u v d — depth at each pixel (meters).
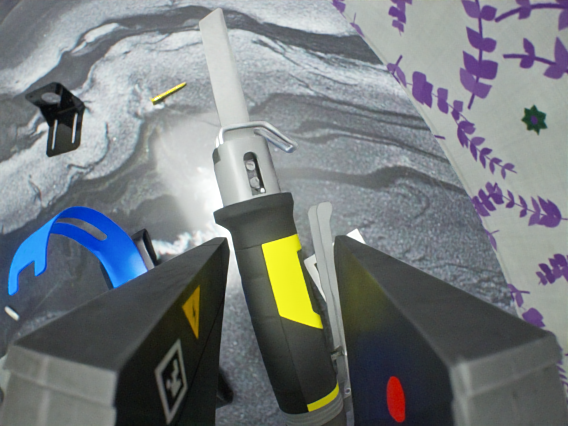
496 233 0.222
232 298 0.220
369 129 0.241
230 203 0.108
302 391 0.104
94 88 0.235
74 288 0.213
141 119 0.233
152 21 0.246
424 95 0.225
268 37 0.248
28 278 0.210
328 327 0.221
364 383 0.071
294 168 0.234
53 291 0.211
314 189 0.233
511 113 0.149
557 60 0.094
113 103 0.234
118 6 0.248
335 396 0.110
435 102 0.217
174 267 0.077
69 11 0.246
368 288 0.073
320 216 0.124
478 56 0.148
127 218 0.223
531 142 0.144
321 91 0.243
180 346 0.057
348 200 0.233
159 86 0.237
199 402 0.064
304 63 0.246
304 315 0.108
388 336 0.056
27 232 0.215
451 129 0.217
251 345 0.217
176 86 0.234
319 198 0.232
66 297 0.211
